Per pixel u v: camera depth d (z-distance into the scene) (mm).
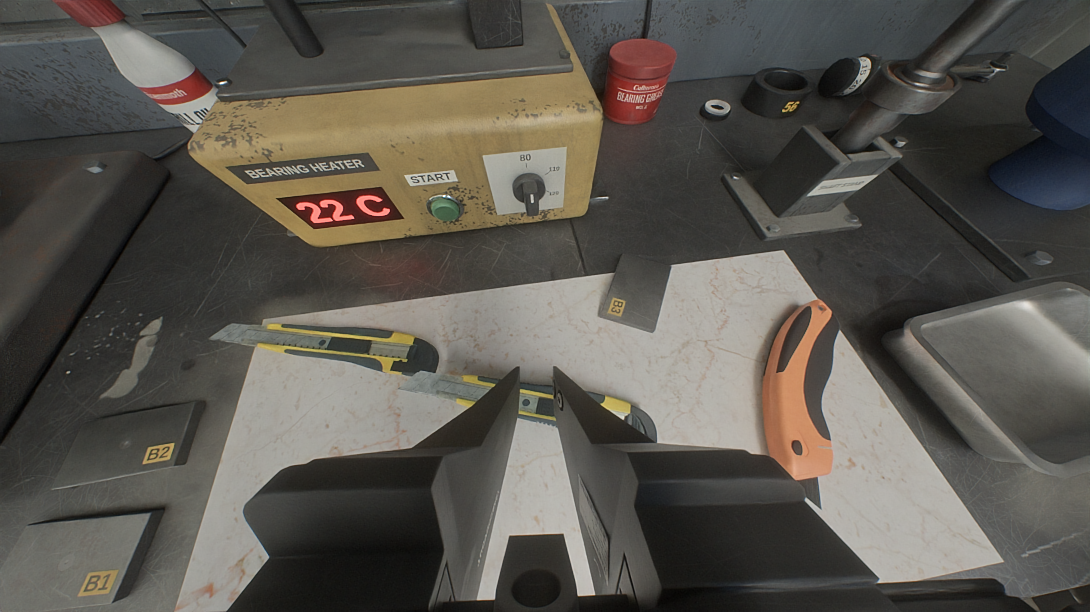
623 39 375
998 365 225
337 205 239
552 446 205
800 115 394
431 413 216
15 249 251
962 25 173
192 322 255
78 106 354
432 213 253
